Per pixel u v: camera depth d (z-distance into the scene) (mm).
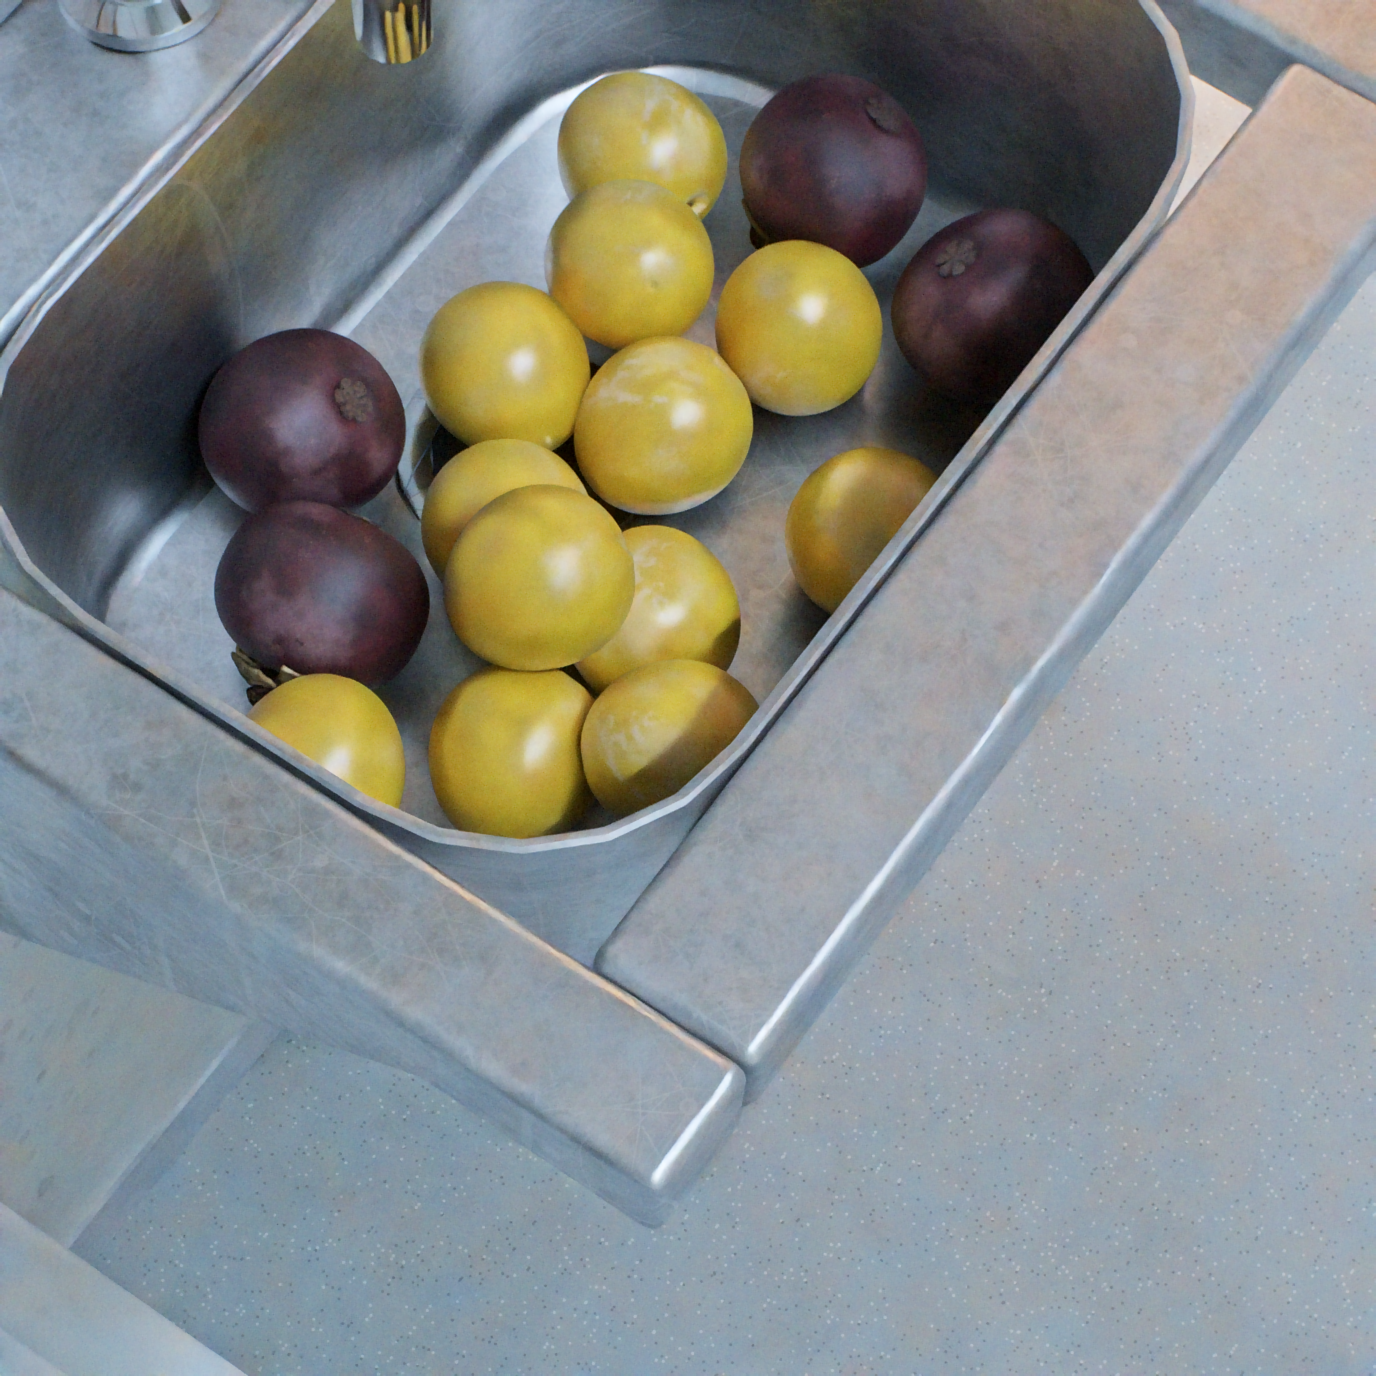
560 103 1100
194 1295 1694
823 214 1031
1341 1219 1722
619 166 1041
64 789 862
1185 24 980
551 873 874
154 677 877
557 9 1070
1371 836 1808
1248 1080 1751
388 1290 1697
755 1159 1729
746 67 1101
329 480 995
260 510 988
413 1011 839
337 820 859
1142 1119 1741
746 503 1043
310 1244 1706
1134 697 1839
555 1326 1691
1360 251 936
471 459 994
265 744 867
